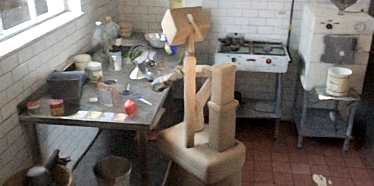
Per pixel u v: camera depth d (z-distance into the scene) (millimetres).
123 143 3099
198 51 3735
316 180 2968
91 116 2029
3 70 1900
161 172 2730
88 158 2894
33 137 2105
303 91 3753
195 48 3727
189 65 1750
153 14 3649
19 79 2048
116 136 3204
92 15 3014
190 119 1863
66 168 1819
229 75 1802
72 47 2681
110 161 2521
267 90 3802
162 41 3107
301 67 3342
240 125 3805
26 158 2162
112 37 3478
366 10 3375
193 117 1868
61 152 2601
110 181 2309
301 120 3263
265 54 3191
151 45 3140
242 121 3885
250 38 3530
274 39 3504
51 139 2444
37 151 2142
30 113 2046
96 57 2974
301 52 3378
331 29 2896
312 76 3063
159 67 2716
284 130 3713
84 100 2224
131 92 2335
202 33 1733
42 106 2147
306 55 3135
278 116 3422
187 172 2073
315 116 3580
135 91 2350
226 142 1929
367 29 2861
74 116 2028
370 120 3143
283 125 3807
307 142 3503
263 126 3790
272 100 3744
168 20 1682
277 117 3413
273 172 3070
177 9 1684
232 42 3302
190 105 1833
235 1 3495
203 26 1687
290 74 3702
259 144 3467
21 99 2075
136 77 2545
